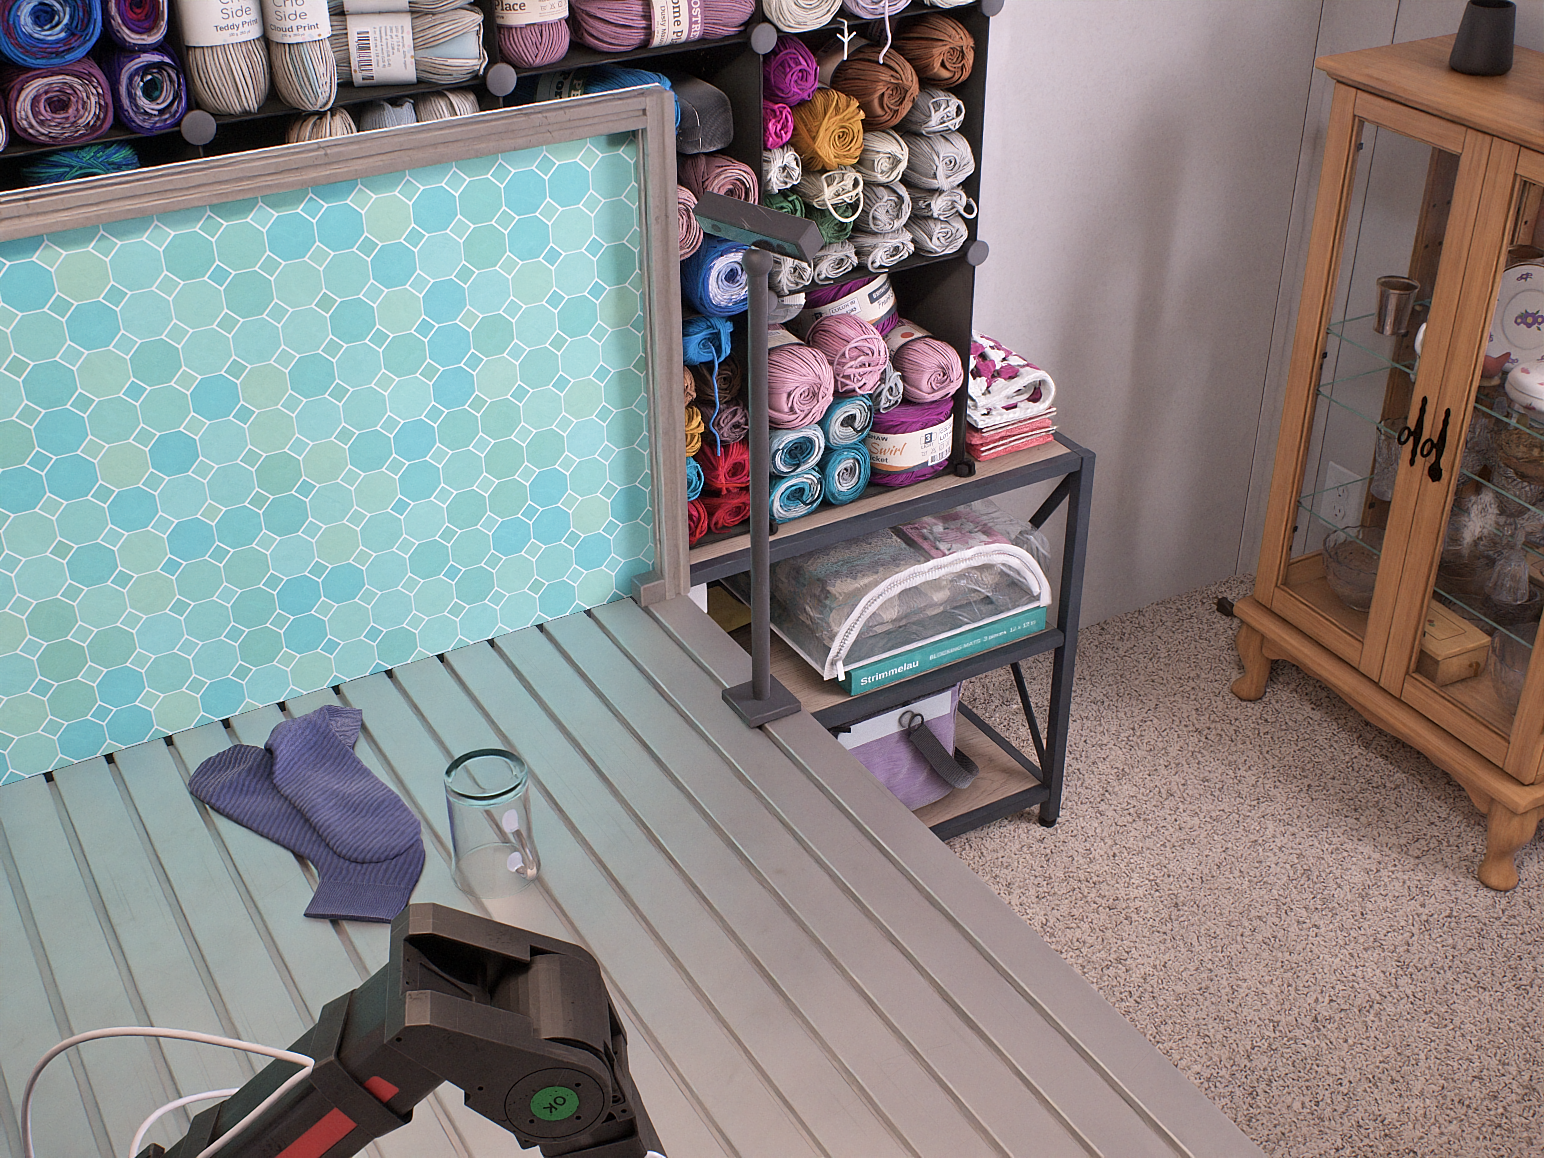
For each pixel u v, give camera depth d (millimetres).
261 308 1625
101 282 1541
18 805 1682
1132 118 2755
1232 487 3280
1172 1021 2413
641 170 1747
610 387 1855
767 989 1472
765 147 2027
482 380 1775
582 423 1858
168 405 1622
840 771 1721
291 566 1760
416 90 1771
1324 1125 2263
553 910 1557
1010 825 2768
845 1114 1359
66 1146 1336
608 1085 868
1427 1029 2404
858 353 2200
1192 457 3186
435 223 1674
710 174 1985
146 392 1606
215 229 1571
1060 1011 1449
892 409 2303
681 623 1946
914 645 2463
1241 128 2882
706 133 1990
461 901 1565
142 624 1707
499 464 1829
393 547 1810
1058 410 2961
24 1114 929
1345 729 2972
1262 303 3096
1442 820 2780
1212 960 2512
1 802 1686
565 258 1760
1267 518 2885
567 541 1916
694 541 2204
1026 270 2786
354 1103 871
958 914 1548
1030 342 2859
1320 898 2628
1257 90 2862
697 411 2156
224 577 1729
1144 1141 1335
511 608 1919
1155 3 2676
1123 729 2987
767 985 1477
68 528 1626
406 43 1746
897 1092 1377
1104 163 2768
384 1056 860
